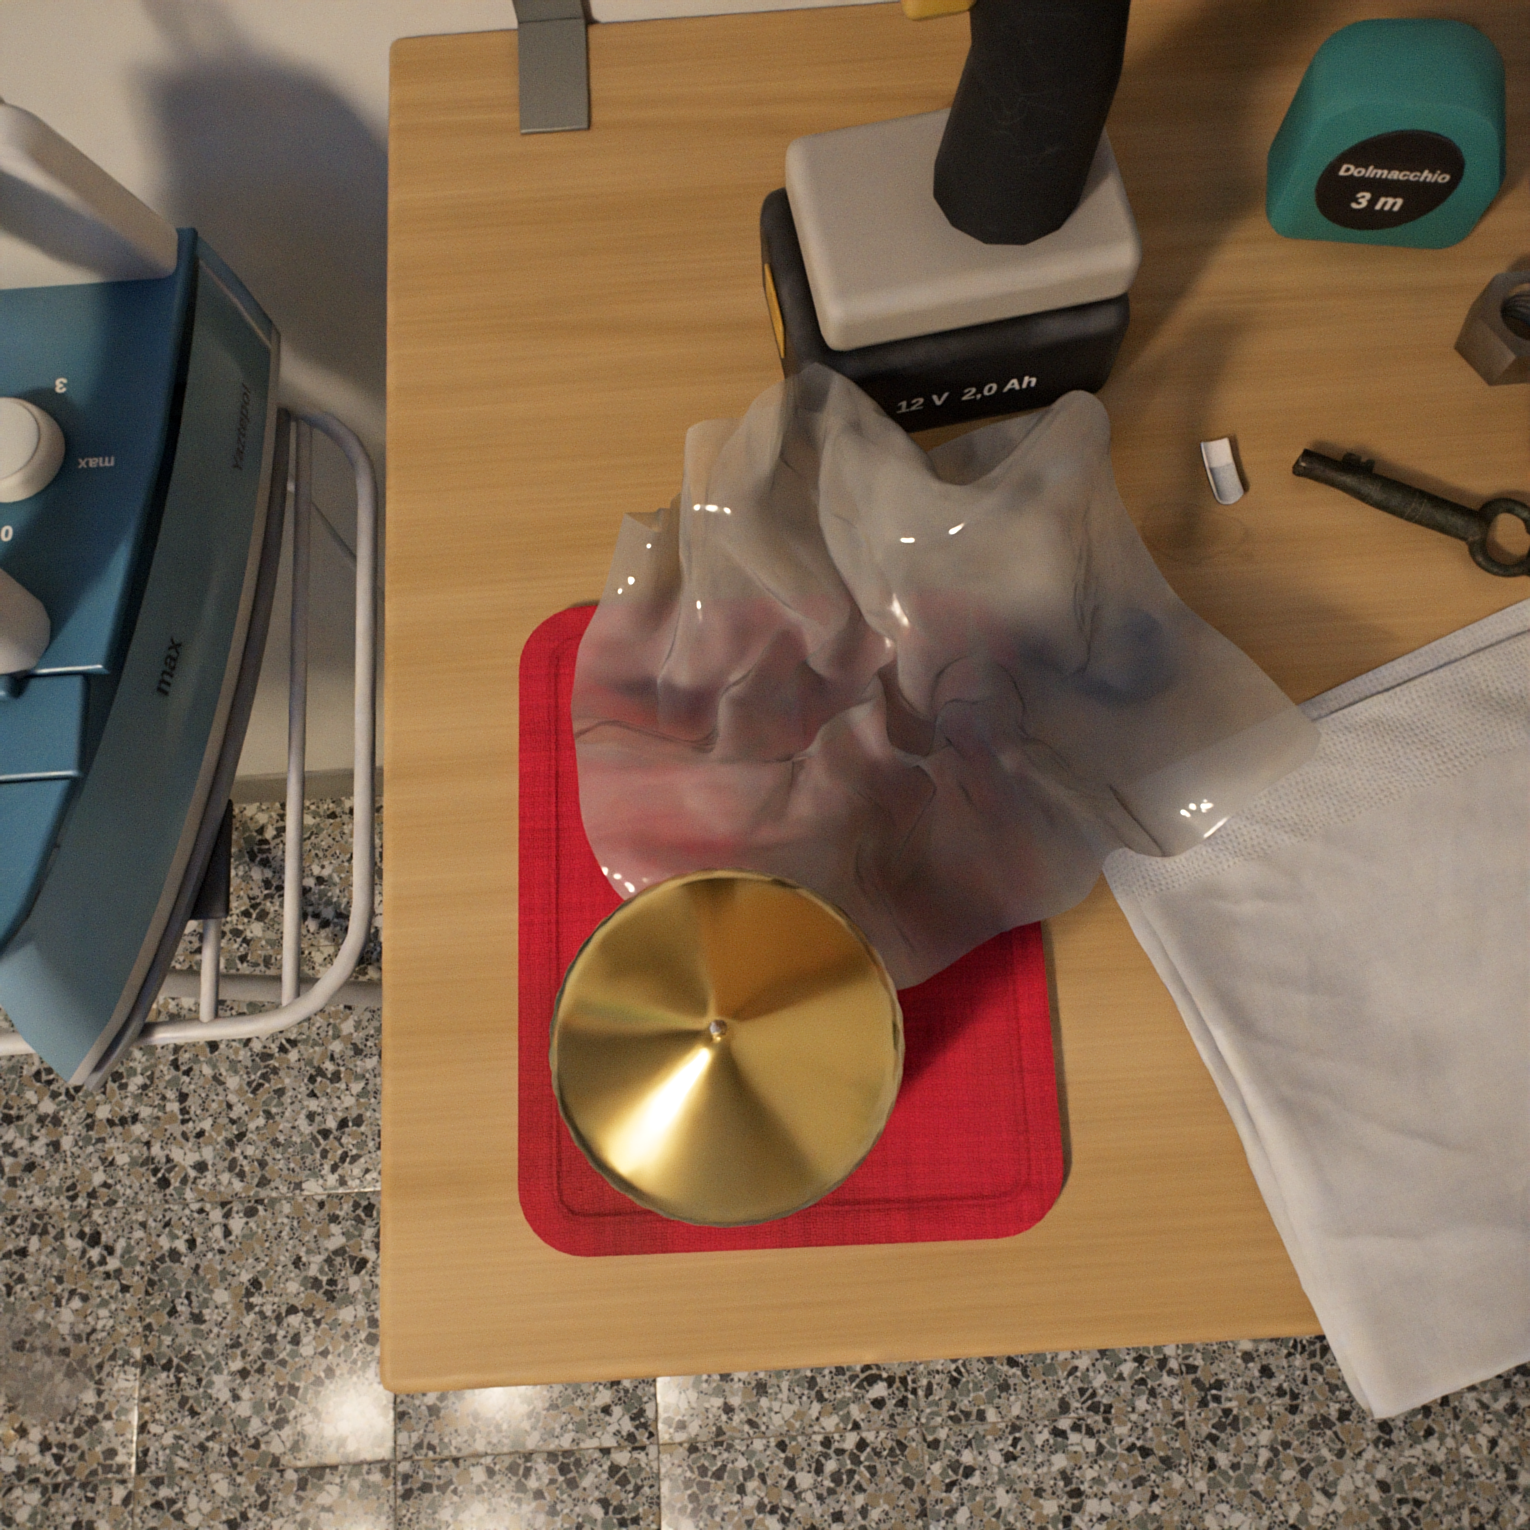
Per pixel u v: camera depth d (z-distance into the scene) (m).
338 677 1.038
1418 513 0.391
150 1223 1.252
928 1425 1.195
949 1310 0.349
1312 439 0.406
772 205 0.379
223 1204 1.255
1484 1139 0.351
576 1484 1.190
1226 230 0.425
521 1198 0.354
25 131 0.370
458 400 0.417
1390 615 0.392
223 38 0.451
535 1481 1.191
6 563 0.396
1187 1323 0.347
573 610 0.394
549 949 0.370
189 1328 1.229
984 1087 0.358
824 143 0.357
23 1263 1.246
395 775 0.388
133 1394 1.216
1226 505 0.402
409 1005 0.371
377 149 0.505
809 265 0.356
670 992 0.222
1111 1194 0.355
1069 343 0.374
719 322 0.421
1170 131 0.434
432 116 0.442
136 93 0.472
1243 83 0.438
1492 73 0.369
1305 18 0.443
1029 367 0.381
